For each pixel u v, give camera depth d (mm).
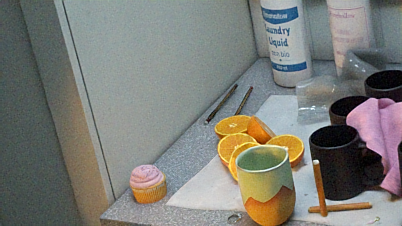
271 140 1859
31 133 1865
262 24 2228
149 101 1930
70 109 1780
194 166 1907
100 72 1797
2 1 1747
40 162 1889
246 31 2225
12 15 1752
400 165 1634
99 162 1814
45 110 1821
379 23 2096
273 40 2080
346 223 1656
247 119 1956
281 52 2081
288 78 2103
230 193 1800
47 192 1919
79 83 1752
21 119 1860
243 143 1819
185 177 1879
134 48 1879
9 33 1775
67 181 1880
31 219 1975
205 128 2030
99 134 1806
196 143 1983
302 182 1789
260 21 2227
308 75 2102
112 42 1821
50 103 1795
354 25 1997
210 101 2117
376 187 1732
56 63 1745
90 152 1806
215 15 2112
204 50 2084
